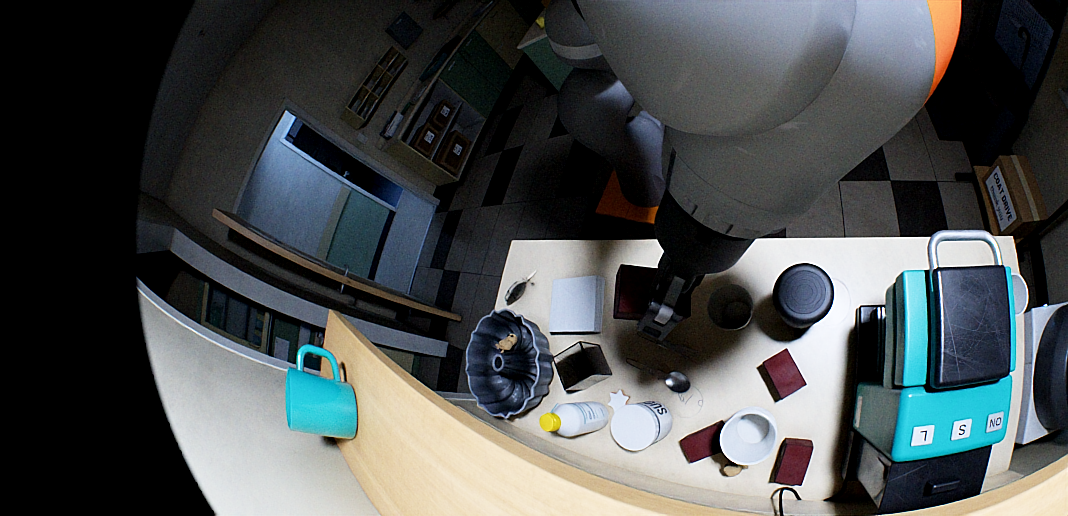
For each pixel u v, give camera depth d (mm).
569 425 497
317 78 1512
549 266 821
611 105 642
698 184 157
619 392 609
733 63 71
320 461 180
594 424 552
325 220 2587
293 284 1403
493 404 648
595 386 643
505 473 143
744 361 551
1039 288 710
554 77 2354
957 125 1234
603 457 570
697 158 148
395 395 208
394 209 3576
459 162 2870
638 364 628
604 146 721
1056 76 370
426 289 2548
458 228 2649
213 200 664
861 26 59
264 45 823
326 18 1370
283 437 157
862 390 383
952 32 62
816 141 102
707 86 81
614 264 744
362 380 245
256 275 869
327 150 4615
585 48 461
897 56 65
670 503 122
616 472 518
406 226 3245
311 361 1468
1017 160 728
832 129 93
